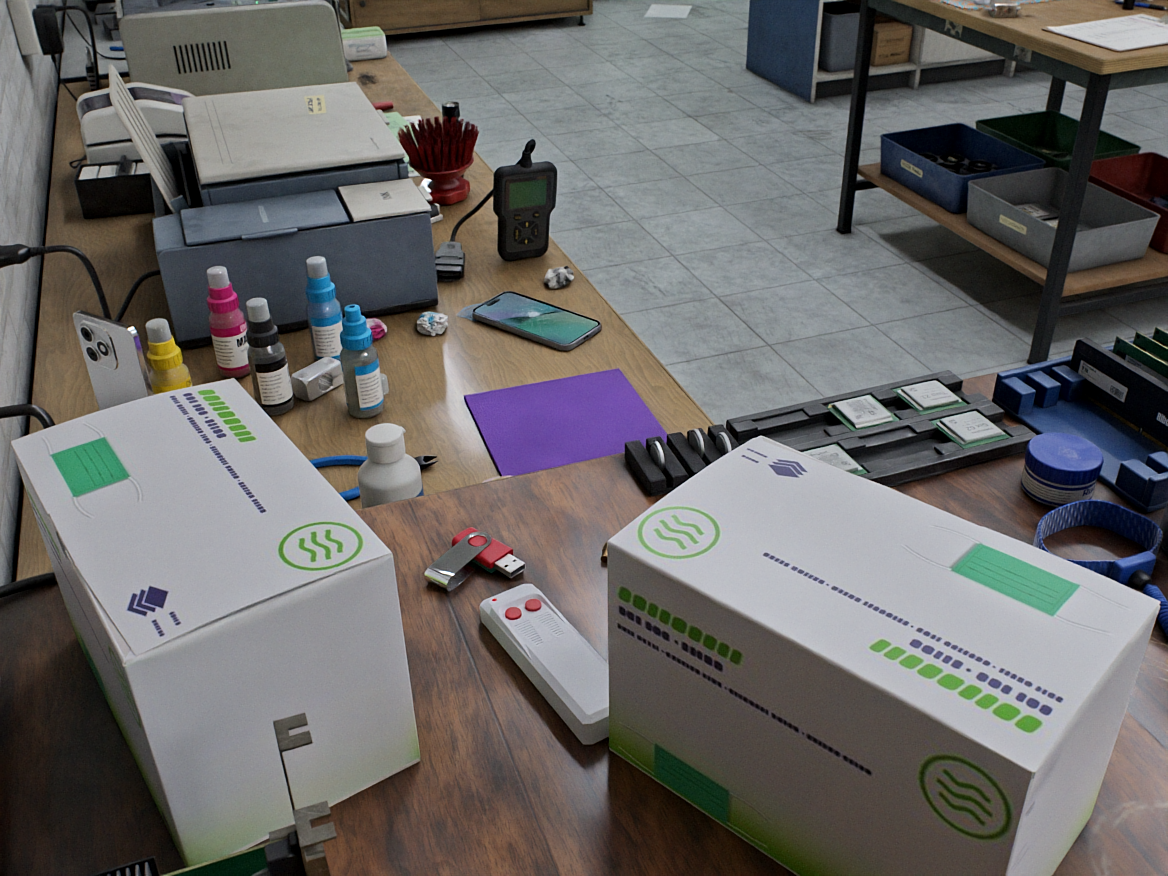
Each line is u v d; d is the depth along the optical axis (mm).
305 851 376
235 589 463
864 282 3192
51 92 2189
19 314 1322
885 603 449
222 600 457
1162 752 551
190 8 1905
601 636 626
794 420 794
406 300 1356
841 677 426
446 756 557
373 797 536
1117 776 539
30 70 1926
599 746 560
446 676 602
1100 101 2425
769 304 3087
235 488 523
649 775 544
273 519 503
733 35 5564
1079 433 780
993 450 757
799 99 4658
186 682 453
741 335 2940
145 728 452
